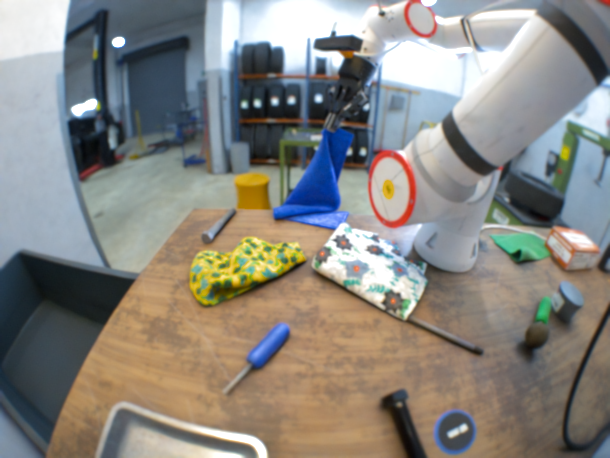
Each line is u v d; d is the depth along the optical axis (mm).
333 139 511
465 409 188
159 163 4329
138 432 153
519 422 144
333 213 585
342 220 558
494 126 171
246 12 2930
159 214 2441
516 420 149
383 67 3413
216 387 226
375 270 363
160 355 249
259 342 287
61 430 108
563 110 106
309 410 211
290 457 164
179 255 430
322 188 558
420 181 279
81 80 6783
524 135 154
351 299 357
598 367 134
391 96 3682
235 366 253
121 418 151
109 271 505
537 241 506
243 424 192
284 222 552
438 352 266
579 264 370
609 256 320
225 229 517
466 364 242
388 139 4110
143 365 231
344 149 515
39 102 520
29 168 565
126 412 158
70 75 6477
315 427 194
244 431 185
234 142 3849
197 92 7823
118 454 119
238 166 3495
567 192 1520
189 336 282
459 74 3274
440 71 3310
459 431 163
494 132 175
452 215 341
